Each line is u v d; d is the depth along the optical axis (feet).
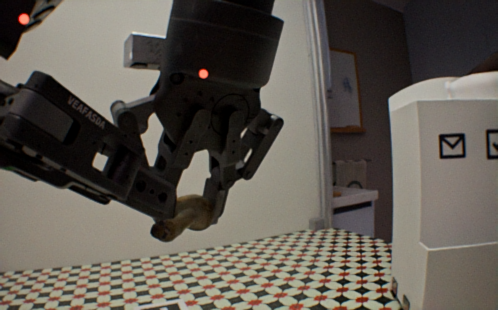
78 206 2.282
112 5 2.349
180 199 0.782
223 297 1.737
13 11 0.353
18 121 0.248
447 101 1.087
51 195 2.185
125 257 2.446
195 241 2.716
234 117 0.657
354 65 6.725
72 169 0.307
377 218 7.144
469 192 1.081
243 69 0.542
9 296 1.578
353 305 1.497
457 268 1.012
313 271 2.051
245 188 2.923
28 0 0.367
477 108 1.055
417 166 1.166
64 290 1.769
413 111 1.170
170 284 1.947
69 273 2.085
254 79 0.568
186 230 2.680
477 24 5.625
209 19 0.492
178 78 0.574
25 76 2.065
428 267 1.042
